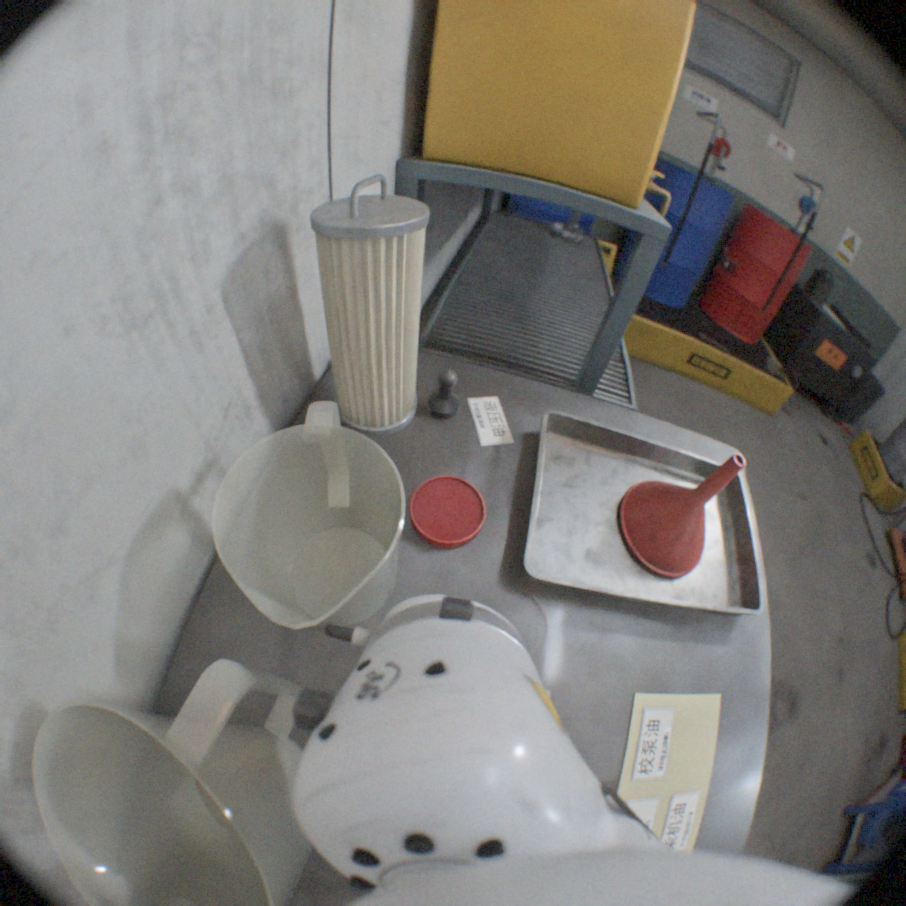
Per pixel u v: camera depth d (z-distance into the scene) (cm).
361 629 16.9
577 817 5.4
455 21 25.7
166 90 9.4
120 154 9.7
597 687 27.5
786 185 134.6
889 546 133.0
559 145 39.5
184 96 10.9
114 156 9.4
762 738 22.1
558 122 36.5
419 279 30.1
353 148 33.3
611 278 209.8
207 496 29.5
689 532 32.1
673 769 21.7
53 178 6.4
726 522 39.0
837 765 54.1
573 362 81.7
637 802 20.0
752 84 91.0
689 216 149.6
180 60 8.4
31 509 11.1
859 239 122.4
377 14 20.3
